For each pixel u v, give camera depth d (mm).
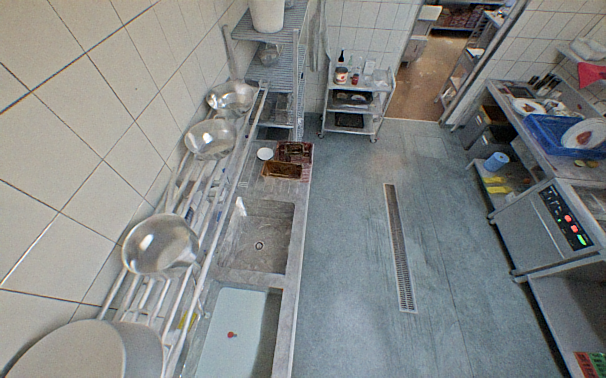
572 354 1763
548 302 1976
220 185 1067
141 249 856
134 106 849
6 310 536
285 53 2221
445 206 2763
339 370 1842
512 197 2513
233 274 1447
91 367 521
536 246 2041
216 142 1229
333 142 3392
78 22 628
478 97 3028
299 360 1877
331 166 3115
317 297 2156
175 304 775
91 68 676
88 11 651
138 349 590
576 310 1942
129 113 832
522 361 1891
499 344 1958
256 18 1537
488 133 2840
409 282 2245
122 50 774
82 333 559
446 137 3487
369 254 2405
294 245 1564
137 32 829
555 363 1886
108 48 723
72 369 519
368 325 2028
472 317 2074
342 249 2433
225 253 1630
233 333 1312
